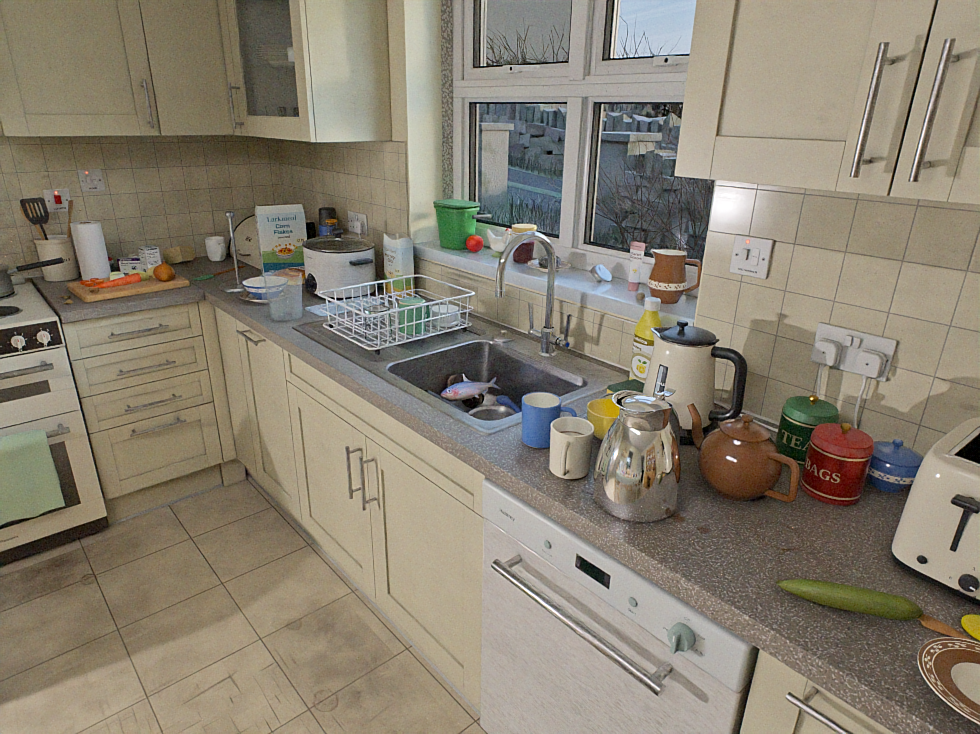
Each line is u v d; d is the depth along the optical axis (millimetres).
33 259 2507
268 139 2970
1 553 2236
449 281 2223
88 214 2584
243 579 2234
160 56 2324
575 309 1803
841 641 833
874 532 1054
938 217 1105
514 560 1277
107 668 1871
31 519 2223
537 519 1210
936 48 807
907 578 949
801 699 843
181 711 1742
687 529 1053
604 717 1207
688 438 1313
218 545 2405
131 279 2355
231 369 2487
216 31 2420
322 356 1763
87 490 2317
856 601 863
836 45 897
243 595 2160
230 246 2906
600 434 1310
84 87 2209
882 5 839
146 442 2453
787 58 949
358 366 1699
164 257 2770
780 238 1319
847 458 1088
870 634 845
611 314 1720
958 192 825
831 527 1064
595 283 1852
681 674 1029
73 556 2333
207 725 1704
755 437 1094
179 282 2403
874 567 971
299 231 2592
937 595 916
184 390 2491
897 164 878
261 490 2756
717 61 1021
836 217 1229
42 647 1939
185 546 2396
